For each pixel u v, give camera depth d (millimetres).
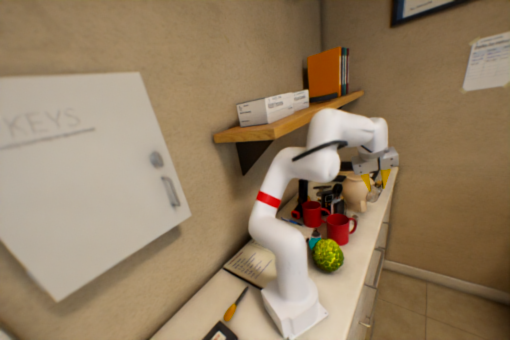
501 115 946
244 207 870
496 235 1147
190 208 654
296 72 1059
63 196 335
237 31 709
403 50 1047
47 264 330
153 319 603
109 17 428
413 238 1428
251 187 890
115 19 437
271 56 877
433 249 1380
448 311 1285
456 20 905
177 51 552
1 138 277
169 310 643
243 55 746
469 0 858
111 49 438
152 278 583
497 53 877
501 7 823
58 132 320
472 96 974
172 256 625
